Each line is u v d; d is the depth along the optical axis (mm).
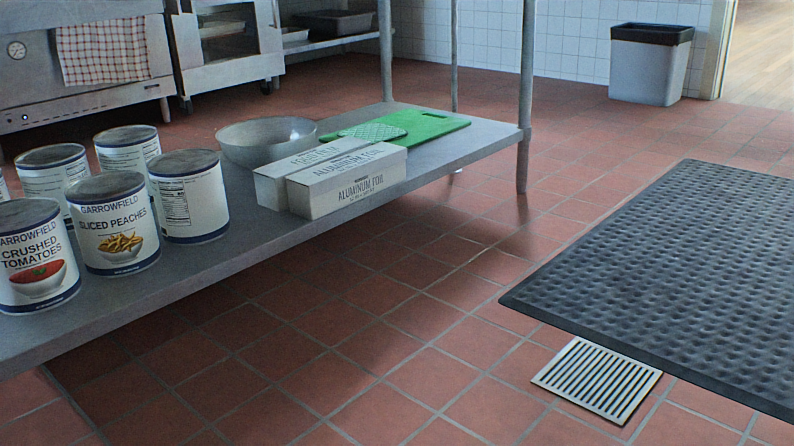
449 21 4192
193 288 1235
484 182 2259
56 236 1117
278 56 3492
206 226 1346
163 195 1303
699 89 3210
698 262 1644
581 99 3294
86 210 1166
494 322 1451
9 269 1073
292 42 3985
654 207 1977
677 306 1459
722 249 1704
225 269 1283
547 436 1116
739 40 4832
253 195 1602
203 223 1339
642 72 3103
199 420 1188
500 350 1353
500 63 4028
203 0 1260
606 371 1270
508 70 4004
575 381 1244
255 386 1275
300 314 1514
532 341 1378
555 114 3046
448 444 1109
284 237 1382
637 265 1644
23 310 1110
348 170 1483
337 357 1354
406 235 1888
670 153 2469
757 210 1926
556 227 1897
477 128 2065
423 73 4051
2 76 2510
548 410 1177
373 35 4257
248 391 1261
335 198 1480
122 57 2796
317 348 1386
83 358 1380
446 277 1650
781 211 1912
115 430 1168
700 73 3194
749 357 1274
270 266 1743
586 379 1247
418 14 4356
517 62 3937
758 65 3953
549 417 1160
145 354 1387
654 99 3113
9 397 1263
